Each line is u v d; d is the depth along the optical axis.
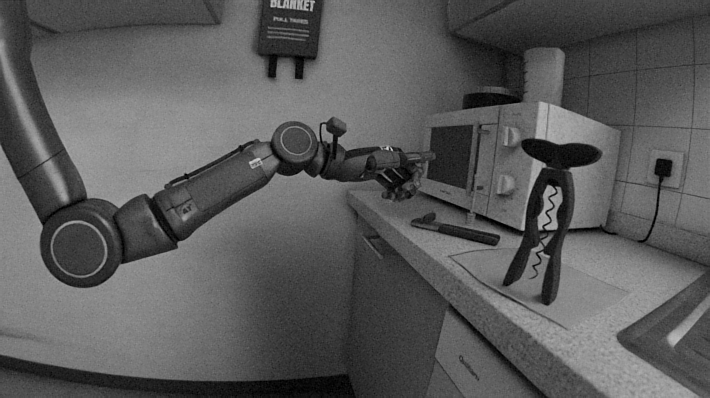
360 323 0.867
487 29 0.725
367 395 0.771
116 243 0.263
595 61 0.600
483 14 0.642
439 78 0.917
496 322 0.247
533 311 0.241
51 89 0.579
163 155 0.743
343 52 0.817
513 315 0.235
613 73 0.552
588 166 0.514
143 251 0.297
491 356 0.277
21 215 0.618
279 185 0.861
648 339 0.171
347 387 1.117
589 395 0.139
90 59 0.603
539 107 0.443
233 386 0.971
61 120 0.614
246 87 0.768
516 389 0.232
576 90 0.678
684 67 0.368
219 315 0.900
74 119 0.629
